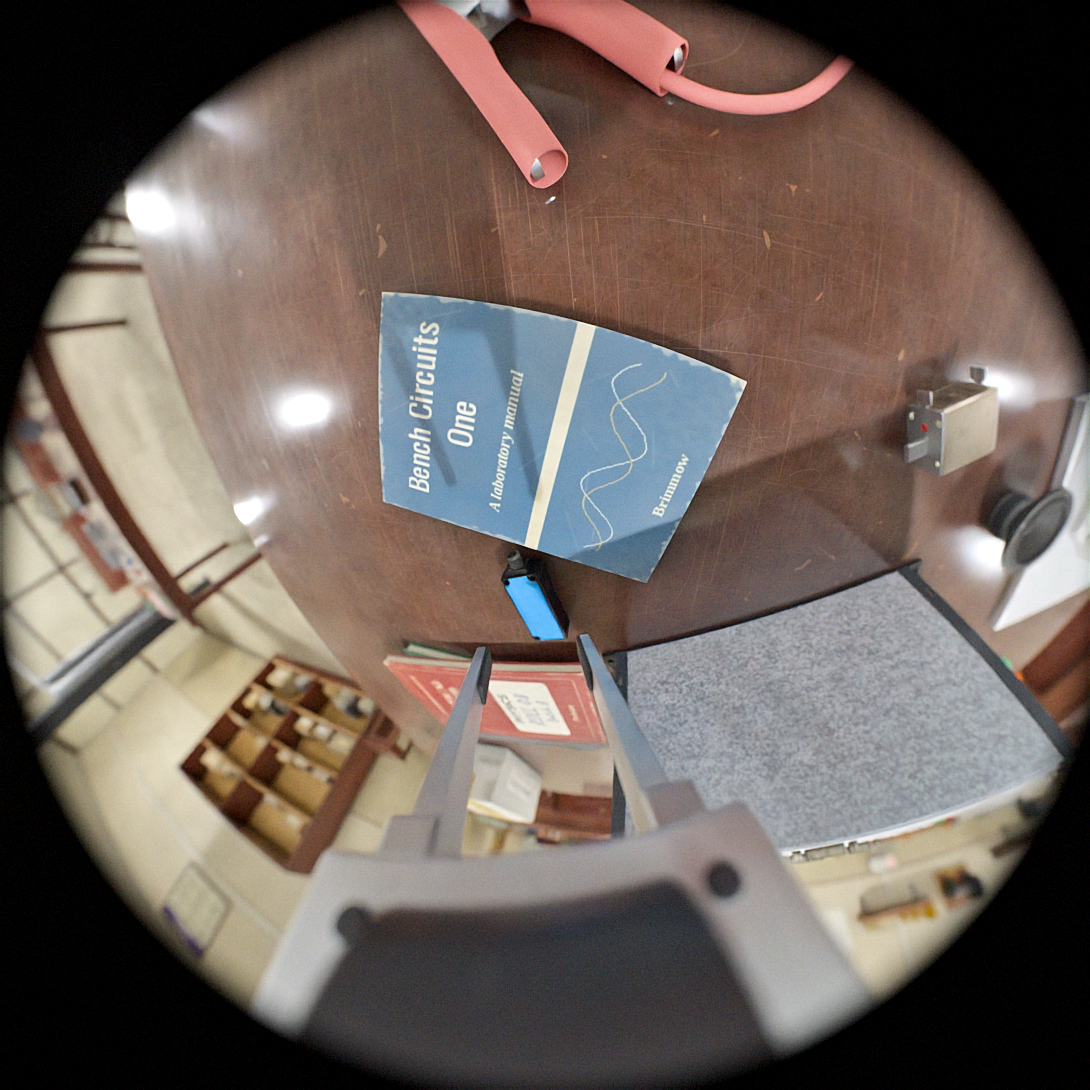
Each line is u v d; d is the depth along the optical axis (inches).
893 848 40.09
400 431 7.10
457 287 5.46
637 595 9.45
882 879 39.17
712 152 3.19
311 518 10.30
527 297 5.45
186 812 58.40
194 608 46.88
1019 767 2.02
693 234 4.20
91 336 36.97
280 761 83.35
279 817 67.46
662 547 7.69
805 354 4.93
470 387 6.24
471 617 11.56
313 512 10.09
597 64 2.46
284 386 7.30
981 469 4.70
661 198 3.92
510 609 10.85
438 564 10.25
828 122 2.19
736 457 6.55
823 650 6.82
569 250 4.79
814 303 4.32
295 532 11.01
